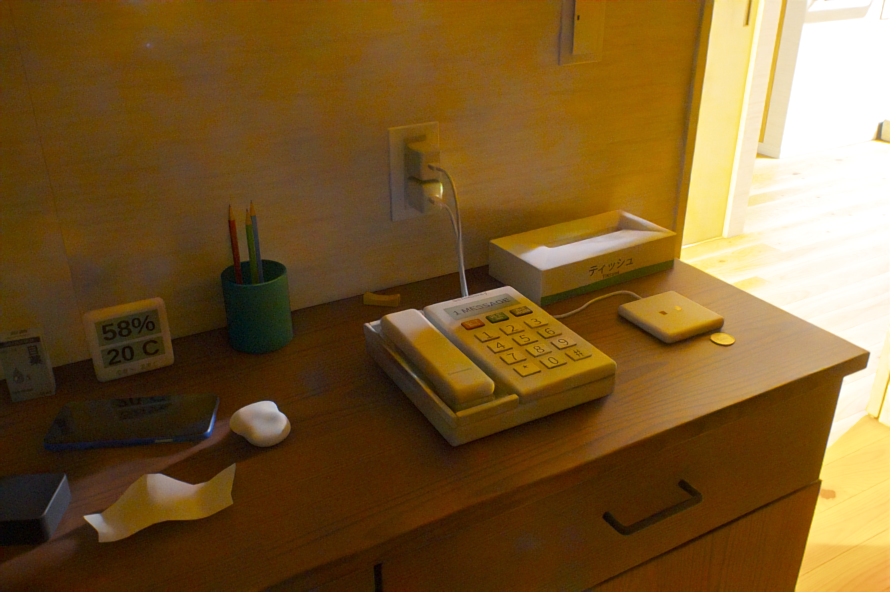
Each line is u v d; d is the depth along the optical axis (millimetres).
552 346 835
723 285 1065
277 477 714
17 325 854
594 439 762
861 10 4237
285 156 928
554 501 752
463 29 977
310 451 748
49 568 618
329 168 961
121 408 796
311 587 624
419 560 692
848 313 2735
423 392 775
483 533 720
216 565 620
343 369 878
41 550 635
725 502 903
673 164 1240
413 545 663
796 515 997
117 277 886
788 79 4211
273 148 917
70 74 787
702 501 820
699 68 1180
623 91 1136
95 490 699
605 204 1202
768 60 3069
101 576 610
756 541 973
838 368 887
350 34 910
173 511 663
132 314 840
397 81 961
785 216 3572
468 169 1058
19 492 657
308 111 921
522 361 808
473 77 1009
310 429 779
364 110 954
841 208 3662
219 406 815
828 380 886
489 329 866
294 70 895
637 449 763
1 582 605
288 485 704
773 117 4344
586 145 1141
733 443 865
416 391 792
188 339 940
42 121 791
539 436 767
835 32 4204
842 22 4201
